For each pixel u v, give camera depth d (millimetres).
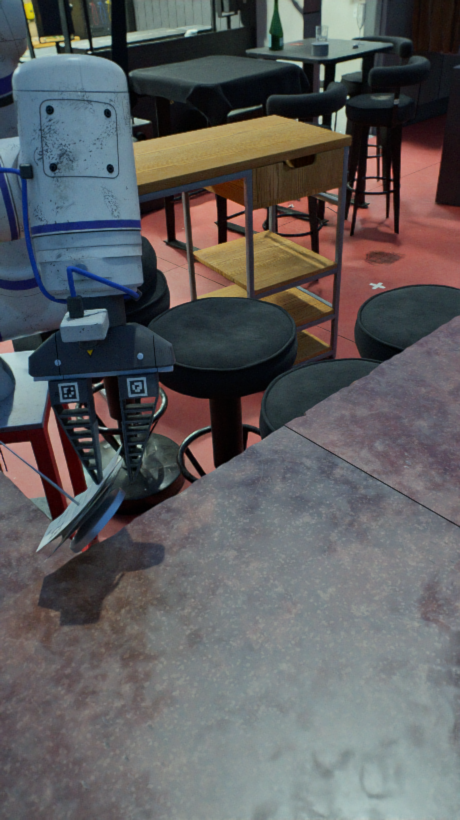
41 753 548
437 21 5658
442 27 5655
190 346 1692
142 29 6512
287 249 2967
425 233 4280
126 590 680
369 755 534
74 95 544
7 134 1167
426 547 708
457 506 755
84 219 566
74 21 6276
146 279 1905
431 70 6450
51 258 581
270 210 3104
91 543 2120
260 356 1656
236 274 2774
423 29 5799
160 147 2526
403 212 4607
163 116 3891
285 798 510
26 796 521
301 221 4560
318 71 5440
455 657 601
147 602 667
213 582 683
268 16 5343
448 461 818
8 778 533
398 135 3989
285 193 2494
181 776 527
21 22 1042
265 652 614
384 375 980
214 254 2957
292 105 3159
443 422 882
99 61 552
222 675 597
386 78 3663
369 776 521
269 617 645
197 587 679
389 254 4037
